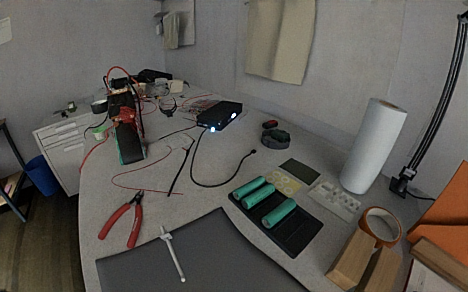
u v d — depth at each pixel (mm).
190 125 585
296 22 419
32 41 684
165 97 902
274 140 512
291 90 566
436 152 259
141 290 158
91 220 236
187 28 989
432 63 216
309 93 514
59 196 1041
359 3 286
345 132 474
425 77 242
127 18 1140
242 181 355
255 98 751
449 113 213
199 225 258
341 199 291
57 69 945
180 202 299
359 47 340
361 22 307
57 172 860
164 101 835
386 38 276
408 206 266
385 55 295
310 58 467
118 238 219
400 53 274
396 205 275
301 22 411
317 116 518
